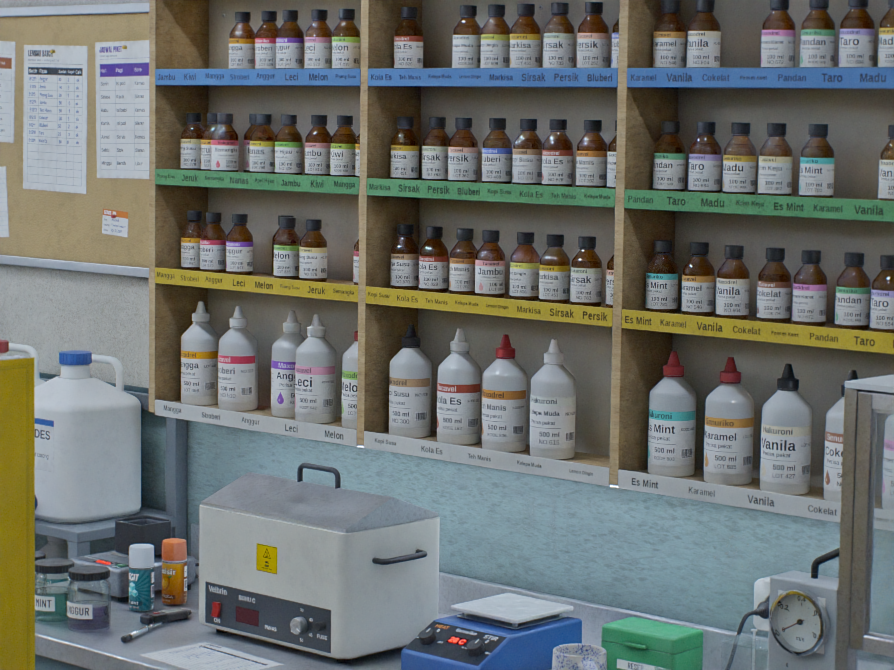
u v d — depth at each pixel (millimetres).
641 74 3435
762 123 3449
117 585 4003
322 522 3597
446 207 3906
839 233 3368
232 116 4135
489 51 3691
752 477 3500
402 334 3943
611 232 3662
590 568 3749
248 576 3703
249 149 4154
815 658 2890
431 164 3804
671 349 3591
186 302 4307
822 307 3311
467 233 3777
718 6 3491
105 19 4500
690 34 3412
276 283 4018
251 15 4212
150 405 4276
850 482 2837
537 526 3823
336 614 3568
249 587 3703
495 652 3443
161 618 3854
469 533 3931
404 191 3789
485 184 3665
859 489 2829
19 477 2786
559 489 3785
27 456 2793
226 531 3734
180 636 3767
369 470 4089
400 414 3861
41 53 4646
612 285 3550
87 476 4328
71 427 4302
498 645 3453
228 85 4268
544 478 3806
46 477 4330
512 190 3626
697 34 3402
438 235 3823
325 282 4030
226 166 4124
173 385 4299
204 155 4176
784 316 3357
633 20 3456
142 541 4076
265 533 3669
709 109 3515
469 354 3891
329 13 4072
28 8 4658
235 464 4336
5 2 4739
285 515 3655
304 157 4139
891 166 3197
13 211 4745
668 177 3469
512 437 3712
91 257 4577
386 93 3867
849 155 3348
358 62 3943
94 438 4332
